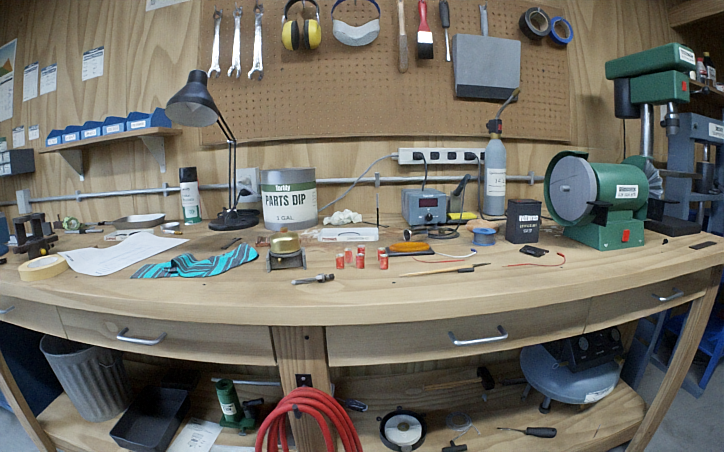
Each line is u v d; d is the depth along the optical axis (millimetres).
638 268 449
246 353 487
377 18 918
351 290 467
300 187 836
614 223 565
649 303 513
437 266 553
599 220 538
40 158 962
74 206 1015
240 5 886
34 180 979
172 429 762
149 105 959
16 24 810
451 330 492
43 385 780
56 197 982
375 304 422
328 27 919
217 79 935
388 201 1064
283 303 424
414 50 944
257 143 1008
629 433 676
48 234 792
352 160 1033
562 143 1045
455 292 443
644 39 959
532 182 1047
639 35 955
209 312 416
